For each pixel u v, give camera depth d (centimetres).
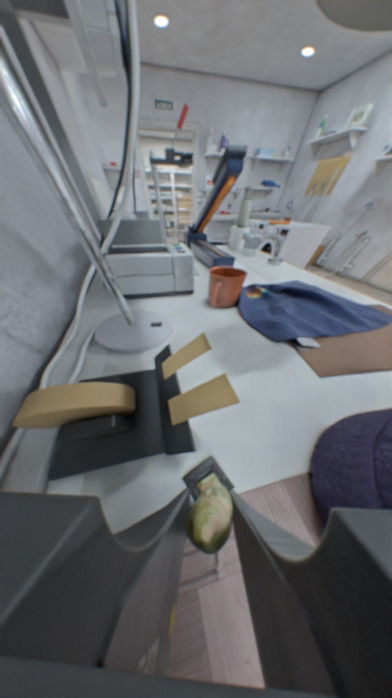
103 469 14.6
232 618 9.3
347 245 257.5
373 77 192.4
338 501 10.8
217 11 143.4
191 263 33.3
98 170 116.8
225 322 32.4
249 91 231.3
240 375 22.6
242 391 20.7
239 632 9.0
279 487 13.6
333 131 225.0
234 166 35.1
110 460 13.7
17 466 14.6
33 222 30.8
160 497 13.2
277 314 32.9
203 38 167.6
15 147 31.1
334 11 9.7
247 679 8.1
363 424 13.3
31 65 37.0
